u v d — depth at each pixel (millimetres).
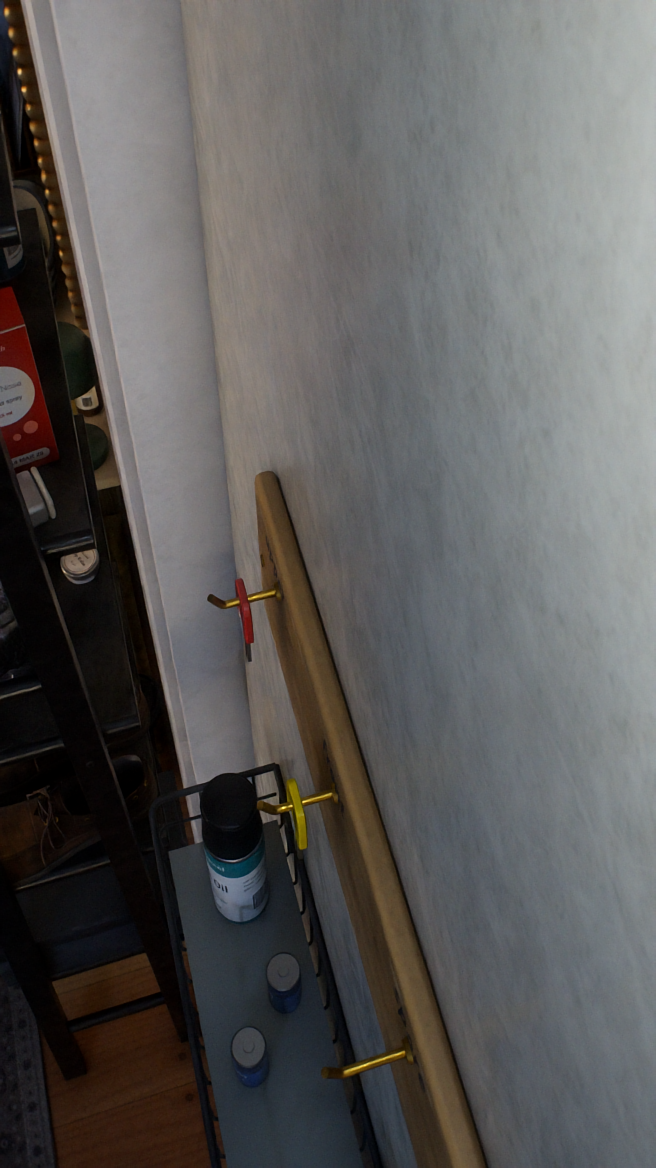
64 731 1050
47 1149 1742
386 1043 465
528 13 164
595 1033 229
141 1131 1758
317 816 653
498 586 232
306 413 417
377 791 430
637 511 162
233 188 485
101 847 1337
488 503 228
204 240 633
